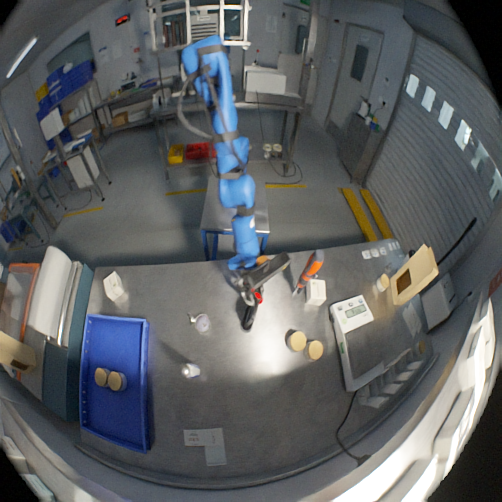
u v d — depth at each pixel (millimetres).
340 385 460
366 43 1409
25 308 433
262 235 901
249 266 487
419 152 1100
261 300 611
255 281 424
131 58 2228
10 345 211
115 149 2676
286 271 701
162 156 1843
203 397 462
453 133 542
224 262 718
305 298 641
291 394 465
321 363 511
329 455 300
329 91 2677
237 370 512
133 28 1821
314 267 470
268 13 1987
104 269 674
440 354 360
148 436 364
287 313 613
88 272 662
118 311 586
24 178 1026
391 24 769
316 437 374
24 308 431
